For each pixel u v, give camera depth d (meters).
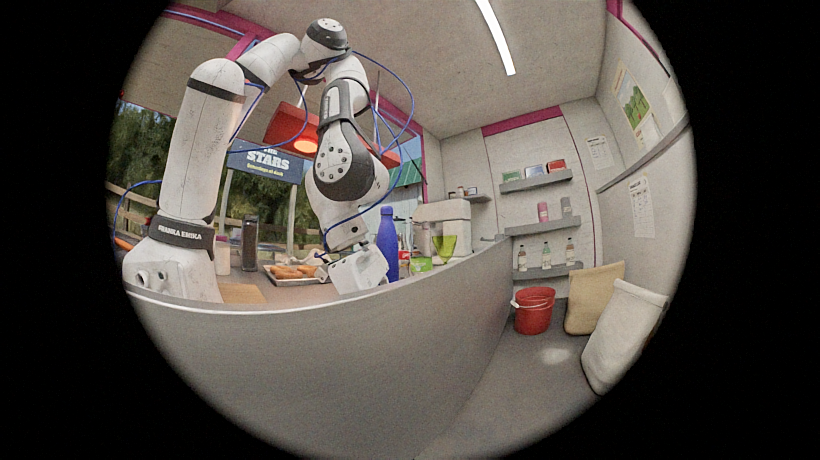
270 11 0.474
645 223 0.272
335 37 0.323
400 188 3.914
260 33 0.539
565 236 0.997
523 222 1.255
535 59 0.797
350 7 0.583
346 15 0.626
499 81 1.060
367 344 0.137
